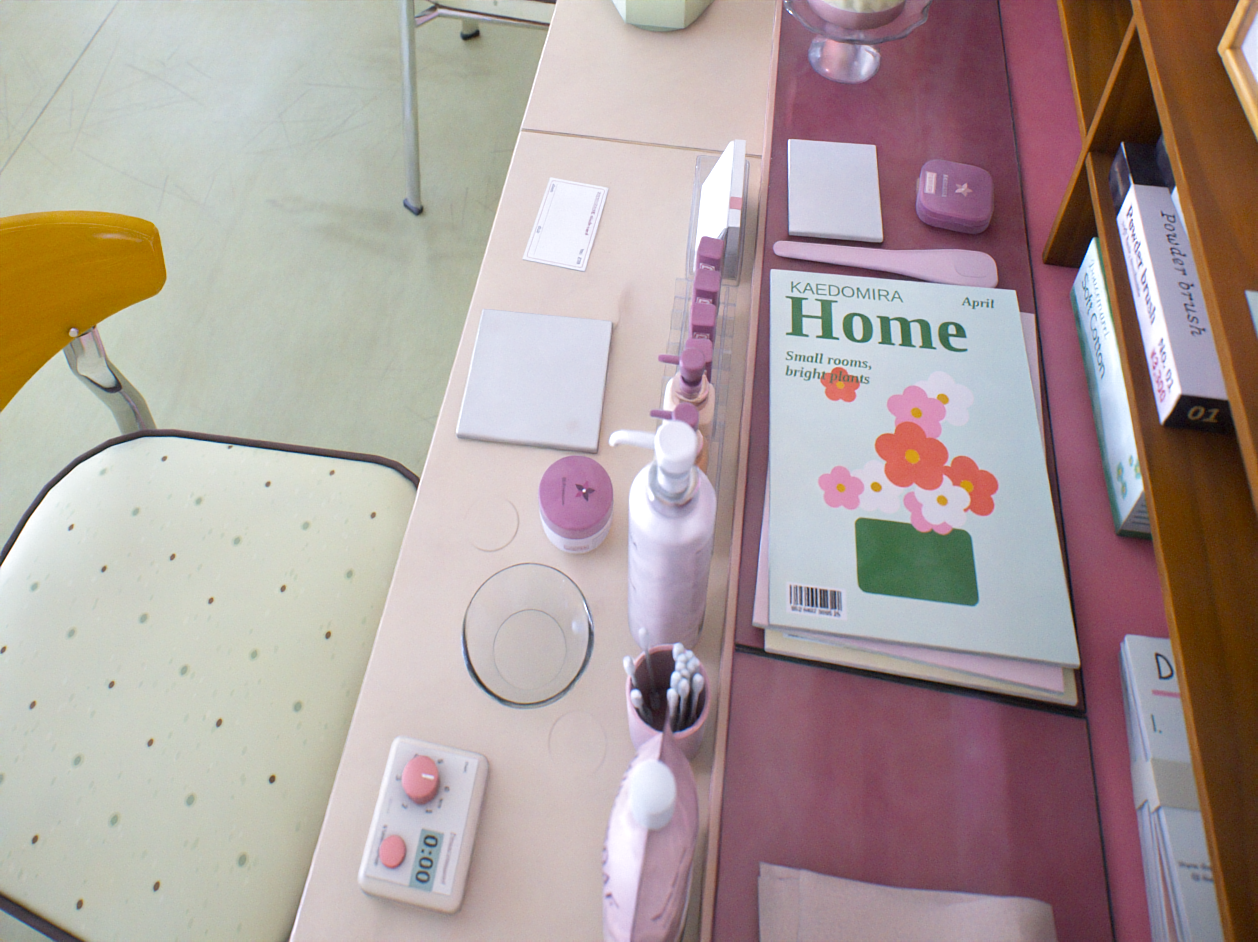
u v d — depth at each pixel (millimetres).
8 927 1278
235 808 918
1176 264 659
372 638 1011
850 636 649
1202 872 552
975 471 711
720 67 1051
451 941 601
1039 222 873
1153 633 662
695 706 626
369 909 613
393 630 714
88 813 922
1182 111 624
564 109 1025
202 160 2088
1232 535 581
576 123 1012
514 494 772
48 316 1045
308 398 1728
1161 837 570
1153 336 646
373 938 604
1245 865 484
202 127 2147
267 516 1090
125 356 1800
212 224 1979
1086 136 774
